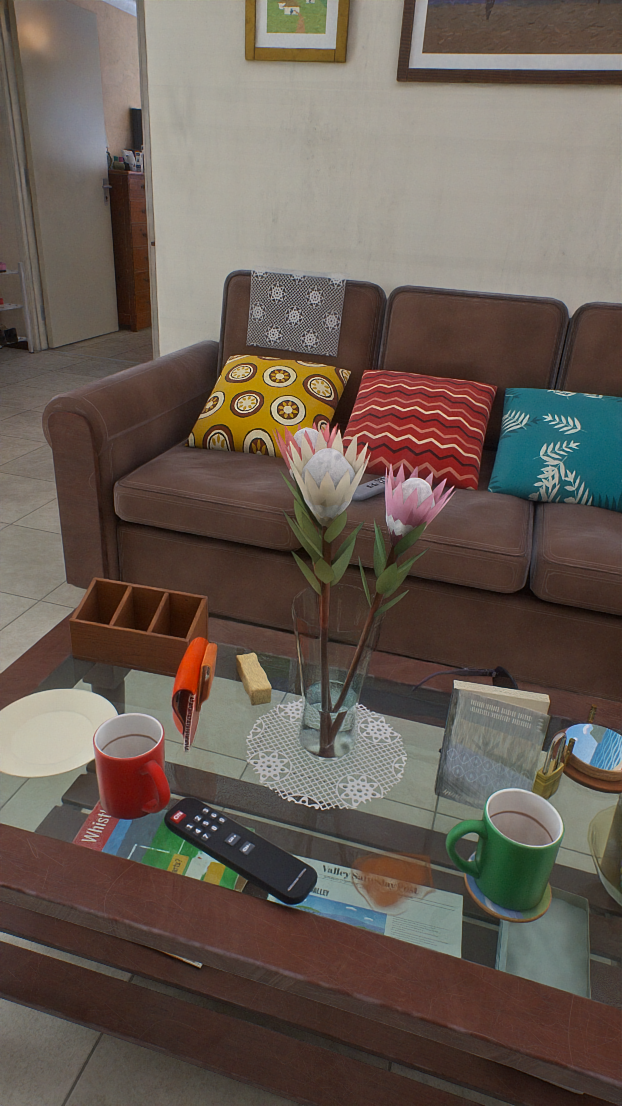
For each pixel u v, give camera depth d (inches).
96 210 207.12
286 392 78.53
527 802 30.45
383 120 81.34
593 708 38.98
